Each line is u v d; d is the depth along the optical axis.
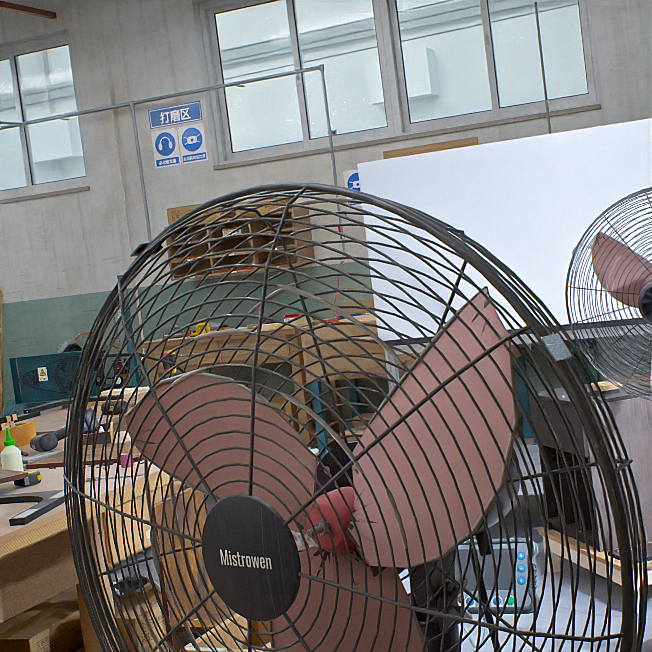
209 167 8.273
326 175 7.948
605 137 4.623
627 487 0.971
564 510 4.453
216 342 7.735
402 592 1.169
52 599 4.515
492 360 0.949
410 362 7.120
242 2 8.185
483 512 0.946
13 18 8.752
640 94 7.127
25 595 3.089
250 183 8.167
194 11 8.205
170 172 8.393
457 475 1.070
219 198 1.150
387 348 0.982
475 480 1.054
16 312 9.024
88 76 8.563
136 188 8.512
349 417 8.074
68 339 8.470
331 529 1.165
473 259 0.986
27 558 3.109
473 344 1.061
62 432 4.280
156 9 8.297
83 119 8.618
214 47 8.308
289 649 1.218
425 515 1.096
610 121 7.210
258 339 1.058
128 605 3.778
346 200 1.145
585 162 4.663
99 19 8.478
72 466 1.269
